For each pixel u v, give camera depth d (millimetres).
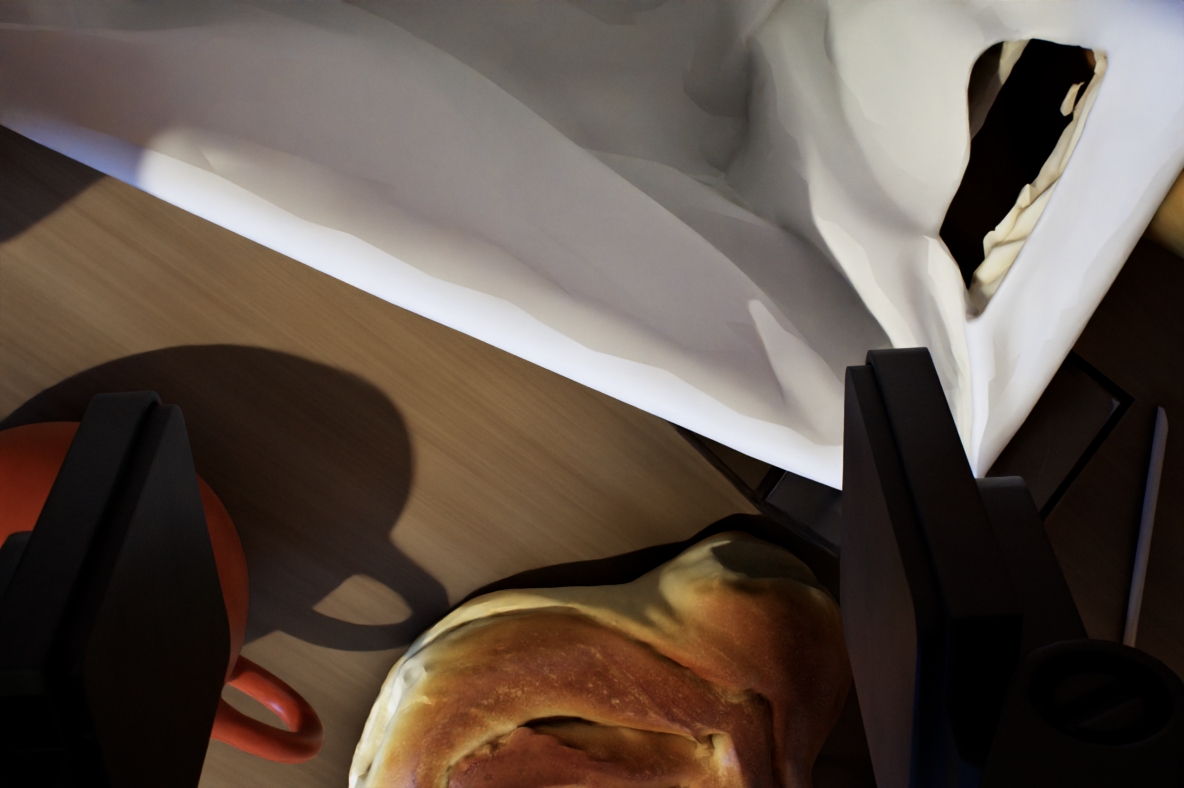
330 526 458
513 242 303
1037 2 364
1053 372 343
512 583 485
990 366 339
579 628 463
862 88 395
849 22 404
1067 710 116
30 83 257
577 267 311
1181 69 331
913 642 124
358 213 284
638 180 399
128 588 135
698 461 492
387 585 471
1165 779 108
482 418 462
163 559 145
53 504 137
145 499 141
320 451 450
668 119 426
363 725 485
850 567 158
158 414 150
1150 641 581
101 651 127
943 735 125
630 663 459
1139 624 576
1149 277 524
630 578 498
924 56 370
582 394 470
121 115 264
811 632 484
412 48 358
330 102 300
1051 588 134
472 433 463
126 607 134
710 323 326
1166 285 528
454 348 452
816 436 329
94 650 126
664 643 465
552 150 355
